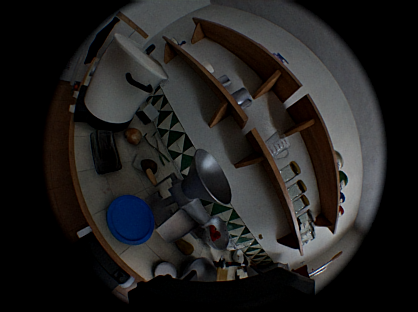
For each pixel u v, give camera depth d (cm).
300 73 36.9
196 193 22.7
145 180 37.9
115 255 8.8
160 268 15.5
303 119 35.0
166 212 36.9
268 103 47.3
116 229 12.8
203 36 46.9
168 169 56.4
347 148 30.9
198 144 60.2
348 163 31.1
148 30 46.9
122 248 12.5
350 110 24.4
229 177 57.7
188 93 58.2
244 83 49.0
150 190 37.5
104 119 21.4
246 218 57.8
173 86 60.4
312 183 43.9
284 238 48.9
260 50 27.1
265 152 32.0
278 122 47.3
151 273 12.6
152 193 37.5
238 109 32.6
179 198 26.7
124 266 8.2
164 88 62.5
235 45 36.8
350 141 28.8
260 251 57.0
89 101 13.3
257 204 55.1
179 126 61.3
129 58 12.4
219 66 50.8
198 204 28.9
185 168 63.4
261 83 46.4
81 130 14.7
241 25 38.4
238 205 58.2
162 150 60.5
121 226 14.6
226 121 54.6
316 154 35.9
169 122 63.0
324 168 31.7
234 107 32.8
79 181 10.8
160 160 54.2
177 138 62.5
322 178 35.4
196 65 34.1
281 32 30.3
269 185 52.2
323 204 37.3
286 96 37.3
